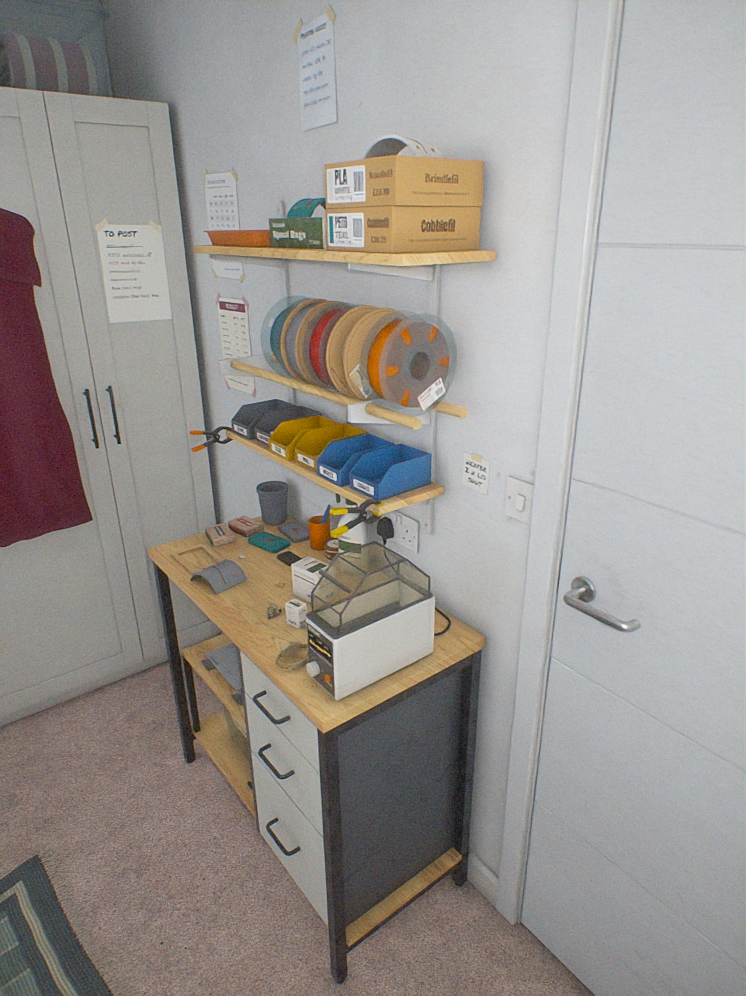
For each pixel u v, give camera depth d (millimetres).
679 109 906
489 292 1251
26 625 2273
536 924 1630
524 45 1066
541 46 1043
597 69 963
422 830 1630
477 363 1320
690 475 1024
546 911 1585
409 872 1652
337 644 1227
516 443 1290
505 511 1348
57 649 2368
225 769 2006
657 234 972
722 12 837
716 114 871
